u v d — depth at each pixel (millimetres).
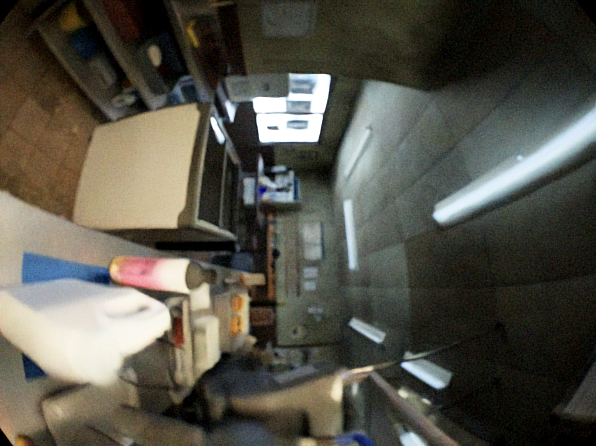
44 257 137
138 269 266
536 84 376
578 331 240
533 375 383
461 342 648
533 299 506
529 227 563
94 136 760
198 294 621
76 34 340
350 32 825
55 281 144
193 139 775
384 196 2126
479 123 793
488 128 737
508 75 506
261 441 65
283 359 3708
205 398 97
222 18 706
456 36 688
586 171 255
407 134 1566
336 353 3791
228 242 1644
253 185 4287
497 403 509
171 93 881
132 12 399
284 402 99
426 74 1028
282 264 4295
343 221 3848
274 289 4117
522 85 451
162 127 780
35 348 52
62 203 664
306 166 4696
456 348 953
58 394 95
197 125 786
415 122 1413
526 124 502
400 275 1790
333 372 142
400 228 1807
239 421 83
